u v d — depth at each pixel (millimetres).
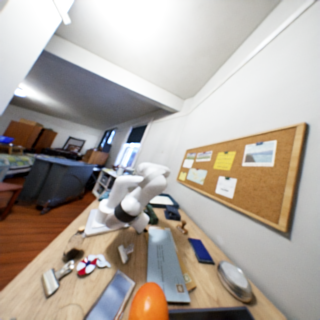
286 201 276
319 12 388
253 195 353
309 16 416
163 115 1807
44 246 727
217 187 501
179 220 531
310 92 326
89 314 161
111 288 198
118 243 314
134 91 1313
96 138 4562
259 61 574
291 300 225
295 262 238
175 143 1386
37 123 3563
